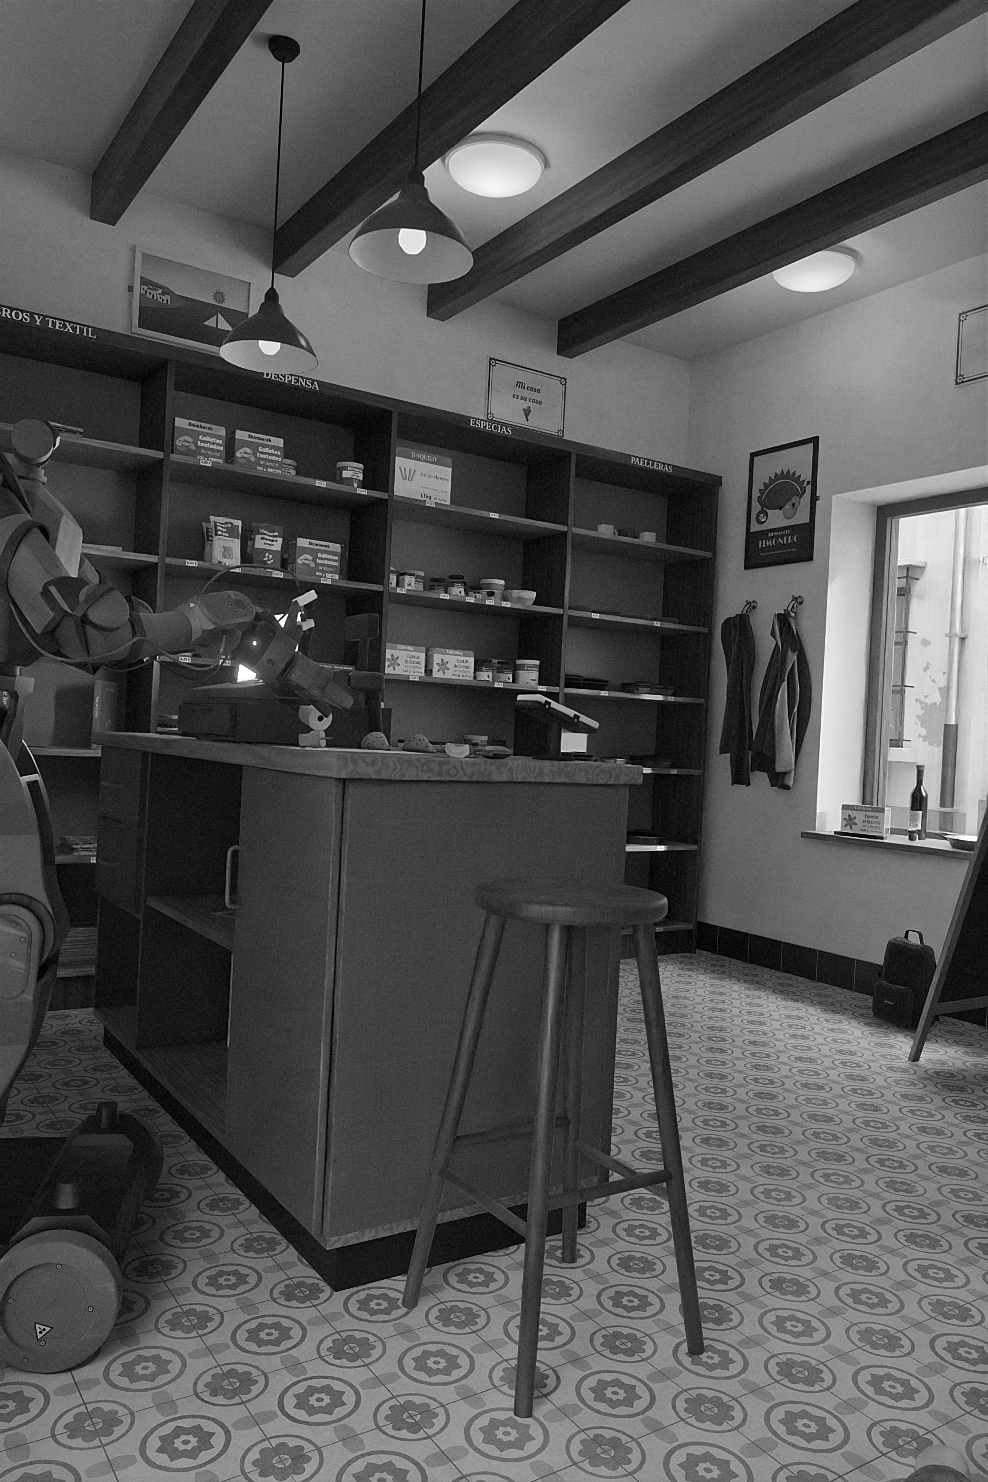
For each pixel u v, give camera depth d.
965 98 3.231
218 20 2.794
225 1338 1.765
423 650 4.475
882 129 3.412
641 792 5.452
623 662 5.364
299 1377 1.669
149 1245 2.063
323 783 1.936
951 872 4.222
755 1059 3.497
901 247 4.198
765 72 3.099
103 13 3.036
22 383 3.831
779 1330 1.872
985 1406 1.682
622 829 2.228
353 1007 1.905
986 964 3.622
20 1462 1.449
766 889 5.003
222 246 4.222
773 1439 1.576
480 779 2.013
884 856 4.479
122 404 4.020
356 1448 1.511
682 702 5.199
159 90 3.229
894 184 3.557
